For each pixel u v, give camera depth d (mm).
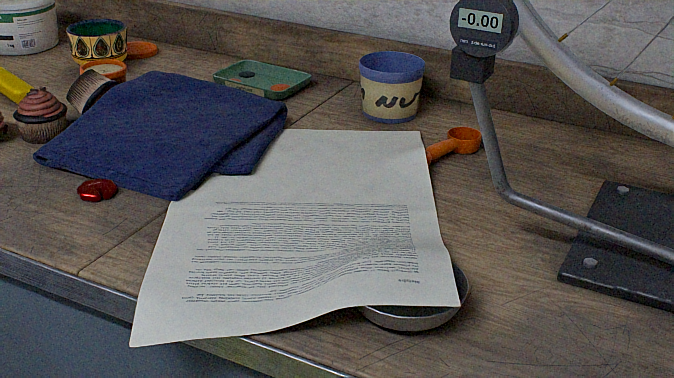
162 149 962
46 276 800
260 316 721
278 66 1250
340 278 729
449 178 969
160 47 1375
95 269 786
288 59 1291
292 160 1003
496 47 725
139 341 711
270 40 1292
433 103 1177
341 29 1249
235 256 808
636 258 799
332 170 981
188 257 805
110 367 845
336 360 675
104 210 886
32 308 867
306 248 825
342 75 1257
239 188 936
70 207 891
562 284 778
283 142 1047
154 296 748
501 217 889
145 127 1005
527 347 694
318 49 1257
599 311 741
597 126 1102
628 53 1065
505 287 772
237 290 758
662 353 690
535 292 766
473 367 670
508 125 1112
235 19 1307
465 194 934
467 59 750
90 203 900
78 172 949
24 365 923
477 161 1011
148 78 1107
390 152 1012
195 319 721
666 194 918
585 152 1040
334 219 876
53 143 980
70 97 1074
